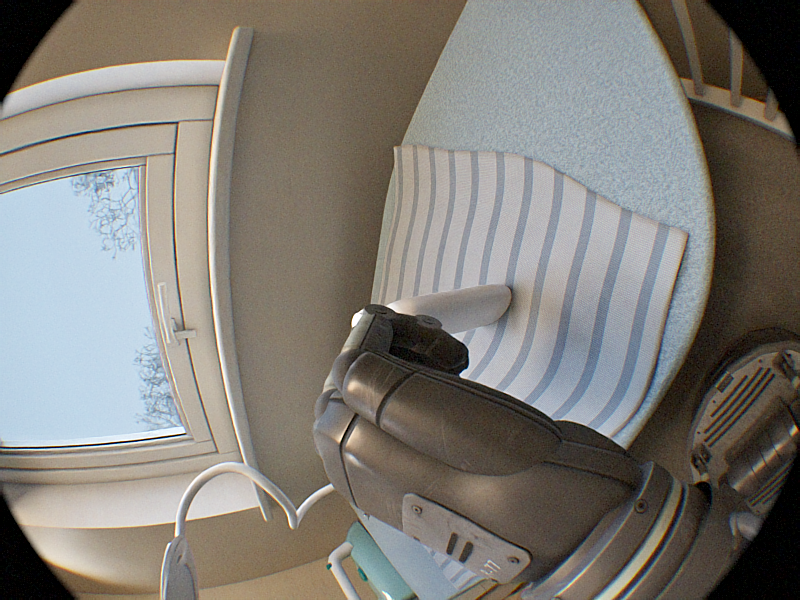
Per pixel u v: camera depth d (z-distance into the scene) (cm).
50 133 21.0
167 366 52.8
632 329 16.5
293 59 29.7
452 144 28.7
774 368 26.8
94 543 34.5
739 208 43.5
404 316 12.7
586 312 19.6
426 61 38.8
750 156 35.2
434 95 29.4
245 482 66.9
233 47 22.8
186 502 27.9
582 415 20.0
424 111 31.2
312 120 35.3
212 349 55.8
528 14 17.3
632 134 14.3
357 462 8.3
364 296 52.7
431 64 39.5
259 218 37.5
